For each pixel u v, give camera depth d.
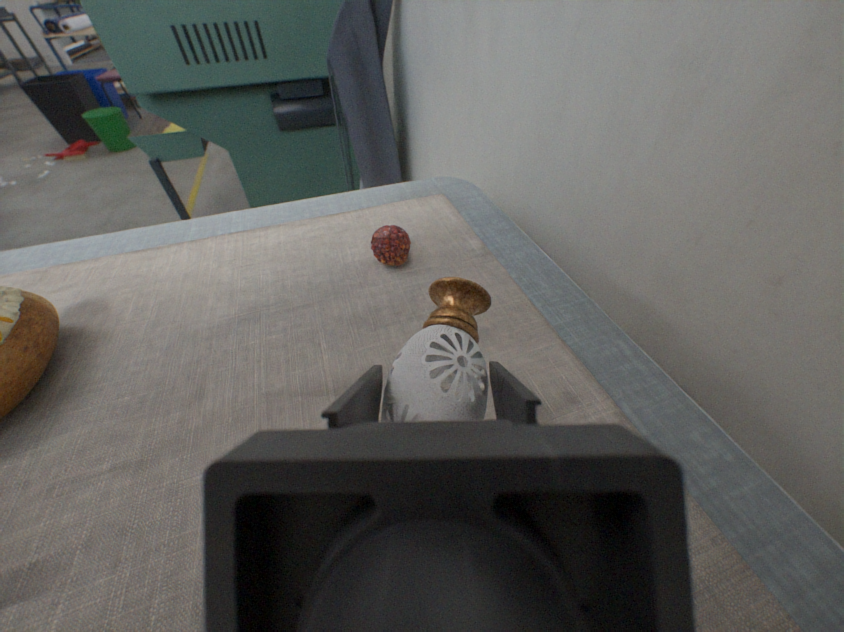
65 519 0.209
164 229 0.445
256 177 1.469
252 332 0.315
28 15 5.444
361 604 0.052
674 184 0.313
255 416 0.255
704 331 0.319
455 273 0.369
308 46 1.150
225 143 1.348
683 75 0.285
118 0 0.947
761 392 0.285
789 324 0.256
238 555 0.073
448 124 0.753
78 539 0.202
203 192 2.435
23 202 2.373
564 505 0.080
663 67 0.299
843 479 0.247
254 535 0.079
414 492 0.069
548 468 0.068
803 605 0.176
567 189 0.447
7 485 0.224
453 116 0.720
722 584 0.182
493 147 0.597
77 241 0.428
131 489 0.221
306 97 1.296
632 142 0.344
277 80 1.185
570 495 0.080
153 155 1.332
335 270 0.377
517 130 0.520
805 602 0.177
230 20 1.046
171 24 1.011
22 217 2.226
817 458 0.259
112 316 0.332
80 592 0.184
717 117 0.269
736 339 0.294
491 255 0.391
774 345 0.268
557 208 0.474
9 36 4.593
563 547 0.080
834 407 0.243
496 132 0.577
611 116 0.360
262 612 0.081
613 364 0.284
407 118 1.021
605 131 0.371
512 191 0.572
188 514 0.210
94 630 0.173
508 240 0.414
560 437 0.077
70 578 0.189
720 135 0.270
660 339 0.366
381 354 0.294
